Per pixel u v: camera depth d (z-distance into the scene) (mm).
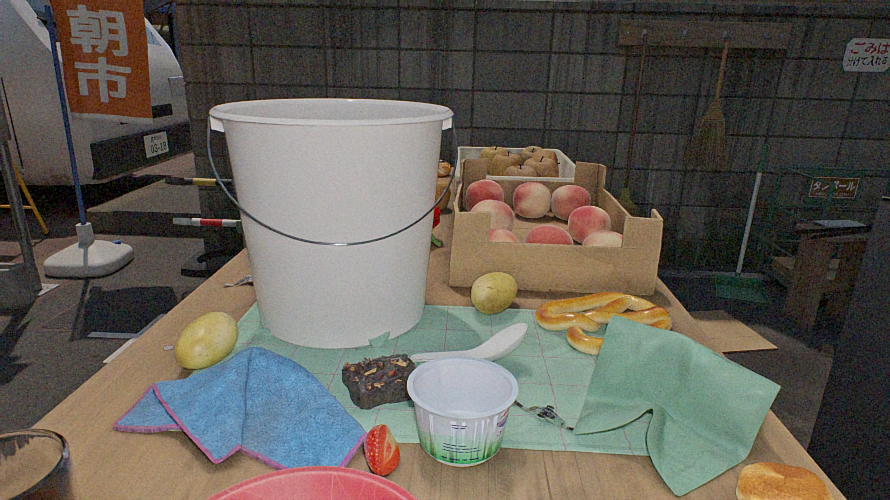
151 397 539
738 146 3025
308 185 562
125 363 607
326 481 378
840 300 2568
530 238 851
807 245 2474
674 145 3040
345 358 626
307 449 470
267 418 503
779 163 3044
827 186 2966
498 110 3024
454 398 523
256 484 368
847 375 1055
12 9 3440
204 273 2925
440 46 2930
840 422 1081
